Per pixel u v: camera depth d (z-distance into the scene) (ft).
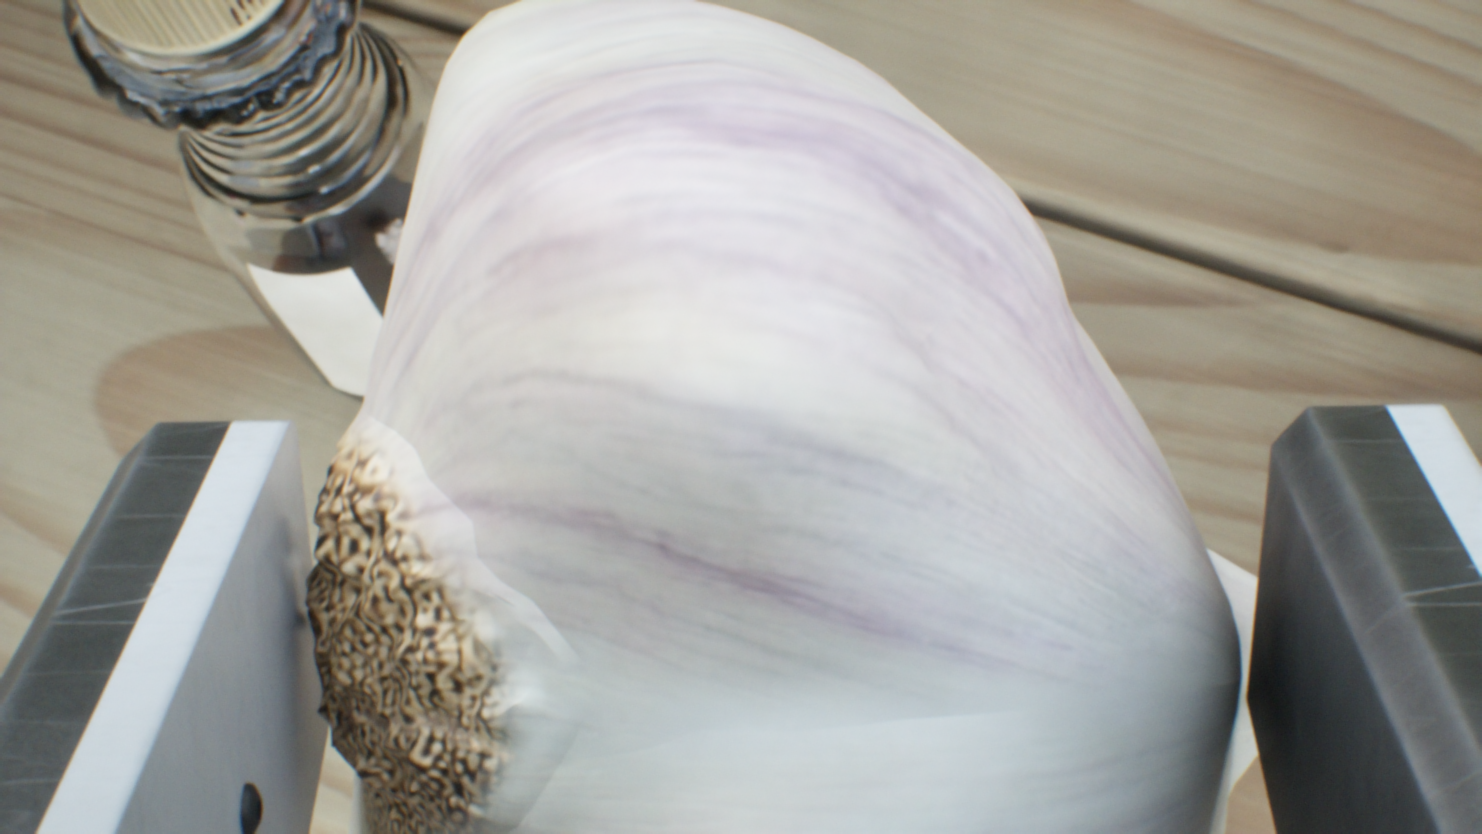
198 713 0.373
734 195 0.393
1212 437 1.263
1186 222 1.299
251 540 0.411
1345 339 1.272
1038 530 0.413
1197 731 0.434
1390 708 0.362
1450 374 1.262
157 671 0.363
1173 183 1.306
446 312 0.419
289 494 0.444
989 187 0.423
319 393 1.314
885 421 0.392
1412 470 0.420
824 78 0.422
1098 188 1.309
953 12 1.347
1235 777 0.502
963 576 0.402
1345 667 0.389
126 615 0.379
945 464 0.399
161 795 0.350
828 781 0.400
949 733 0.403
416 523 0.421
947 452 0.398
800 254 0.391
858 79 0.439
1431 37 1.317
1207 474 1.258
